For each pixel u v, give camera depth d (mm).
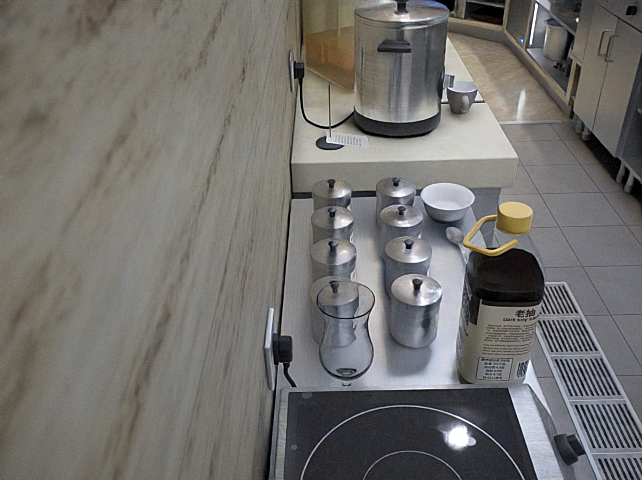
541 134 3588
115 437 274
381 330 1074
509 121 3749
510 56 4773
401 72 1473
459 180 1511
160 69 362
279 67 1251
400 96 1506
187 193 423
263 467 820
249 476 688
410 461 731
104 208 268
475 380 921
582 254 2598
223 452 534
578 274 2486
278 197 1154
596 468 1743
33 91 206
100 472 256
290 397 817
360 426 775
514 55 4790
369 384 971
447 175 1503
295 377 988
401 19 1417
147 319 326
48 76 217
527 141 3516
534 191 3046
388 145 1547
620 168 3072
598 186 3069
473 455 735
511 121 3748
